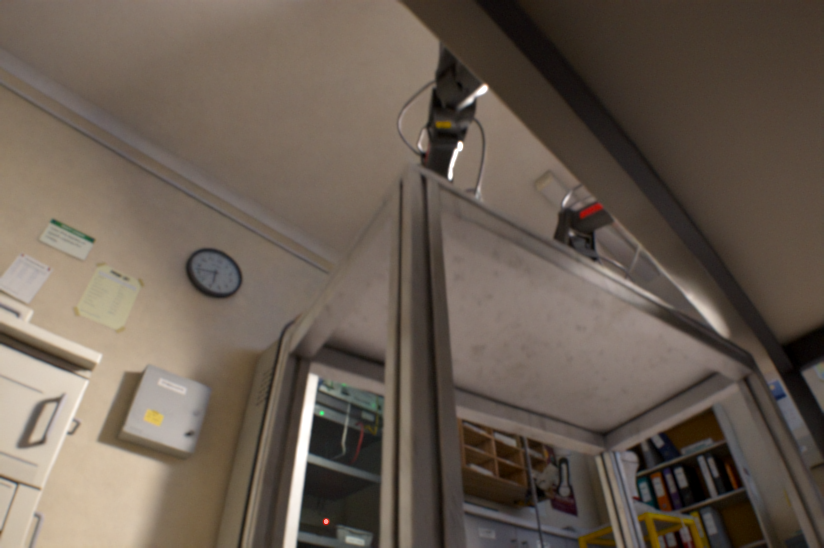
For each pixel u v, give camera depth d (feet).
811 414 2.659
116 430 5.744
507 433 10.668
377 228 1.785
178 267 7.723
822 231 2.237
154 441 5.754
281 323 8.704
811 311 2.733
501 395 2.937
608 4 1.466
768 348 2.654
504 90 1.683
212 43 7.225
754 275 2.465
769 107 1.737
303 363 2.328
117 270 6.885
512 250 1.856
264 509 1.810
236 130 8.390
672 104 1.732
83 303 6.244
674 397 3.064
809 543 2.050
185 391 6.401
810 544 2.044
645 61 1.609
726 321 2.761
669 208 1.858
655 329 2.281
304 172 9.116
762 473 10.579
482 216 1.810
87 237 6.768
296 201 9.614
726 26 1.510
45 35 6.804
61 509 4.821
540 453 11.057
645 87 1.682
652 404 3.119
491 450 9.702
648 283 11.873
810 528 2.076
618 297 2.098
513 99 1.709
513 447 10.219
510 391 2.905
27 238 6.063
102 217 7.125
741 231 2.224
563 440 3.174
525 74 1.641
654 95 1.705
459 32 1.528
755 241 2.277
